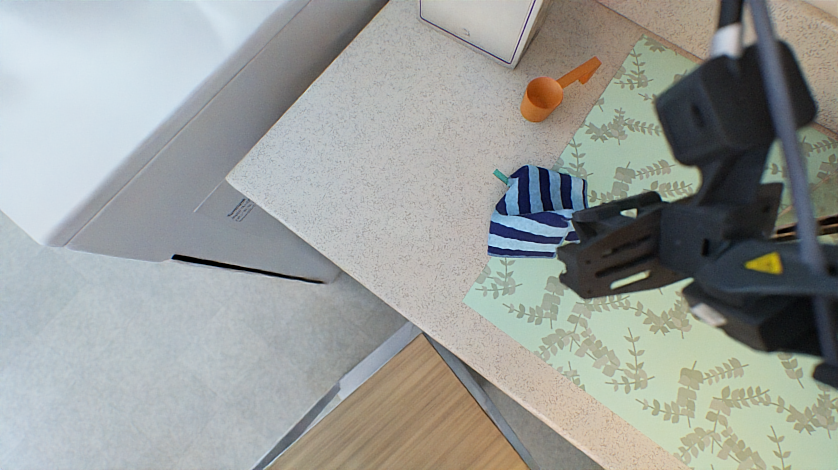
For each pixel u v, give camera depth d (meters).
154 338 1.200
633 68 0.411
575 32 0.426
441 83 0.406
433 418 0.356
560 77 0.410
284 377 1.174
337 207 0.367
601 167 0.379
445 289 0.347
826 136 0.392
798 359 0.332
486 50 0.404
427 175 0.377
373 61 0.413
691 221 0.154
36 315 1.215
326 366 1.184
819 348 0.126
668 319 0.340
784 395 0.324
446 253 0.356
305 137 0.387
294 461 0.345
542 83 0.378
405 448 0.349
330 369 1.182
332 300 1.239
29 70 0.335
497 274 0.349
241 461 1.111
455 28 0.401
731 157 0.130
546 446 1.131
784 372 0.329
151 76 0.335
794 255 0.116
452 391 0.362
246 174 0.375
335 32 0.450
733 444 0.313
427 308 0.342
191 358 1.186
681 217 0.159
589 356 0.330
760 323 0.119
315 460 0.345
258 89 0.397
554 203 0.361
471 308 0.343
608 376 0.326
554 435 1.140
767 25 0.108
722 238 0.142
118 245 0.362
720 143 0.122
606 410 0.321
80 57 0.339
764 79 0.121
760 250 0.126
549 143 0.388
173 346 1.194
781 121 0.111
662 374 0.327
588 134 0.389
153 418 1.138
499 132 0.391
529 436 1.138
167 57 0.340
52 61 0.338
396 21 0.427
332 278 1.205
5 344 1.190
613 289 0.190
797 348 0.131
